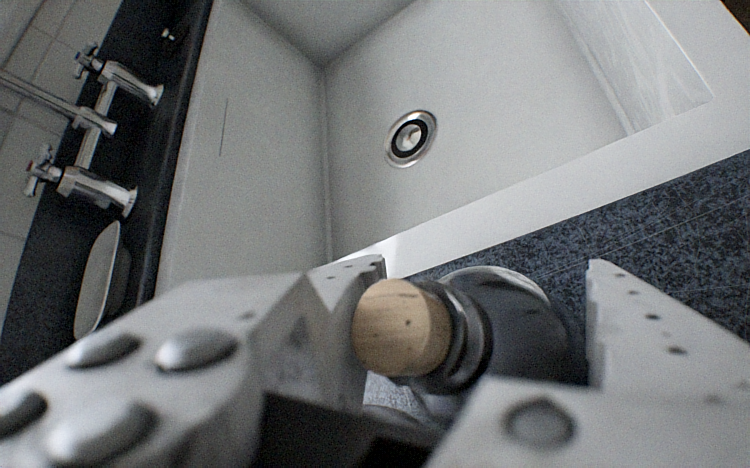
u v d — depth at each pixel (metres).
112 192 0.434
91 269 0.423
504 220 0.181
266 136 0.553
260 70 0.596
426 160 0.518
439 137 0.518
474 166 0.470
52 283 0.403
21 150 0.420
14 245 0.386
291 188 0.557
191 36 0.558
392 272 0.210
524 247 0.158
